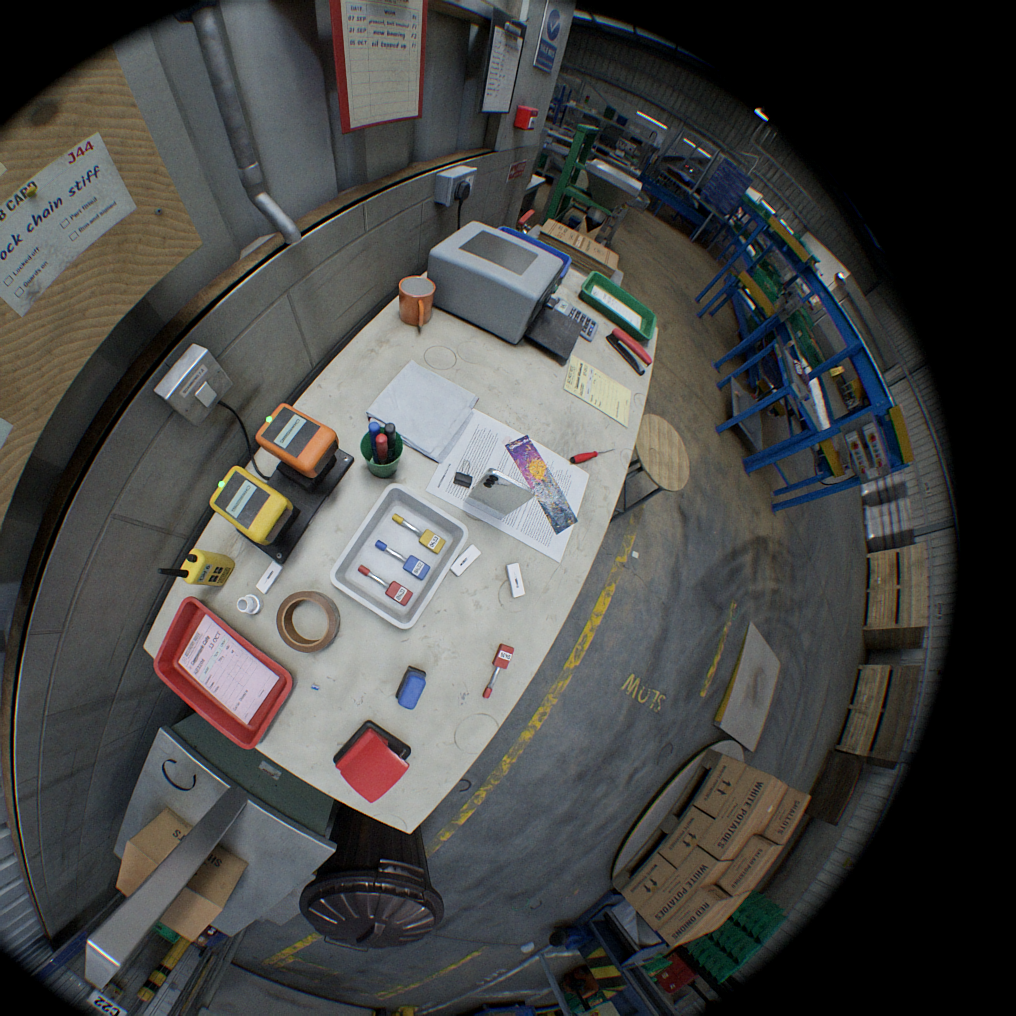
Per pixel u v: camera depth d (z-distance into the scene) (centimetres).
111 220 11.3
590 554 56.9
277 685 53.0
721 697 130.1
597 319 67.5
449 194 45.5
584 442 60.8
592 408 62.2
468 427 60.8
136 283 19.2
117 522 37.4
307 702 52.8
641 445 91.1
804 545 146.6
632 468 154.9
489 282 50.7
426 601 50.9
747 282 102.6
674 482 89.0
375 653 54.3
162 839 43.8
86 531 32.0
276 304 41.3
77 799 40.4
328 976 89.0
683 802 108.8
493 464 59.6
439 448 59.1
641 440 91.3
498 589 56.0
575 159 69.3
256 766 73.1
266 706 52.3
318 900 58.3
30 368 13.9
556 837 120.2
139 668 58.3
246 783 63.9
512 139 42.6
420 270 70.3
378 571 56.4
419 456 60.0
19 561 24.9
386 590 55.8
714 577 144.1
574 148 62.7
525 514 58.0
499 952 96.2
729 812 67.4
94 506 31.8
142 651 57.3
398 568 56.4
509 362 63.8
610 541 148.1
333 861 77.9
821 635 128.9
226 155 18.0
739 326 193.1
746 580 143.1
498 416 61.4
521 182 69.8
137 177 9.6
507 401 62.1
